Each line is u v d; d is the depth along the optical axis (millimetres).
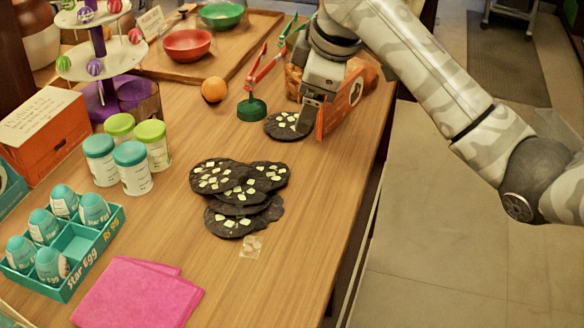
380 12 470
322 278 592
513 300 1566
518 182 426
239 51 1076
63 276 549
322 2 502
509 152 442
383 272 1693
